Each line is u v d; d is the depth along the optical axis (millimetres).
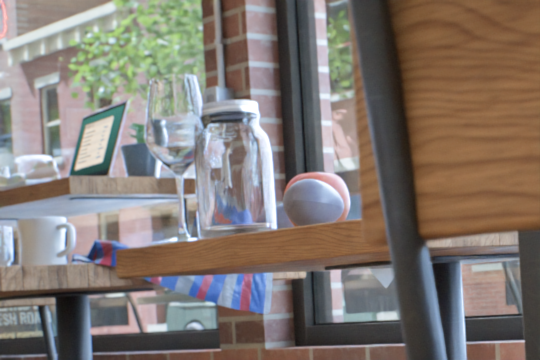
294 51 3713
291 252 1721
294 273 2670
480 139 710
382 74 738
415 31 741
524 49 687
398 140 739
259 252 1766
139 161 3806
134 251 1966
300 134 3711
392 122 739
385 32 739
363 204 773
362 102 772
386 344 3434
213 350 3877
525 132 688
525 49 687
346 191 1858
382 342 3471
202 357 3869
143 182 3726
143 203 4006
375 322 3531
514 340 3135
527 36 686
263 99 3700
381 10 738
